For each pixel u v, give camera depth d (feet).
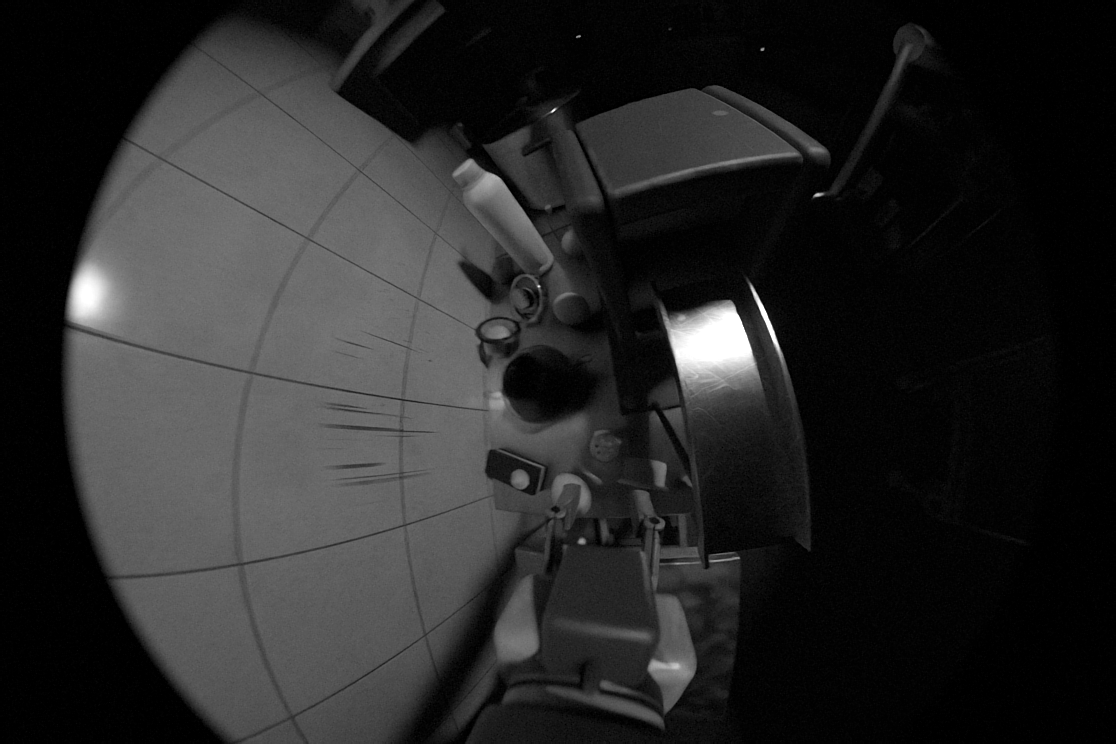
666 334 0.495
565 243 1.388
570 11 2.258
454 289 1.448
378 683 0.321
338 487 0.581
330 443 0.598
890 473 1.420
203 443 0.207
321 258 0.610
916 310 1.461
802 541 0.270
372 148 0.761
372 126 0.721
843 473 1.890
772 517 0.334
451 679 0.567
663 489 0.811
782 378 0.359
